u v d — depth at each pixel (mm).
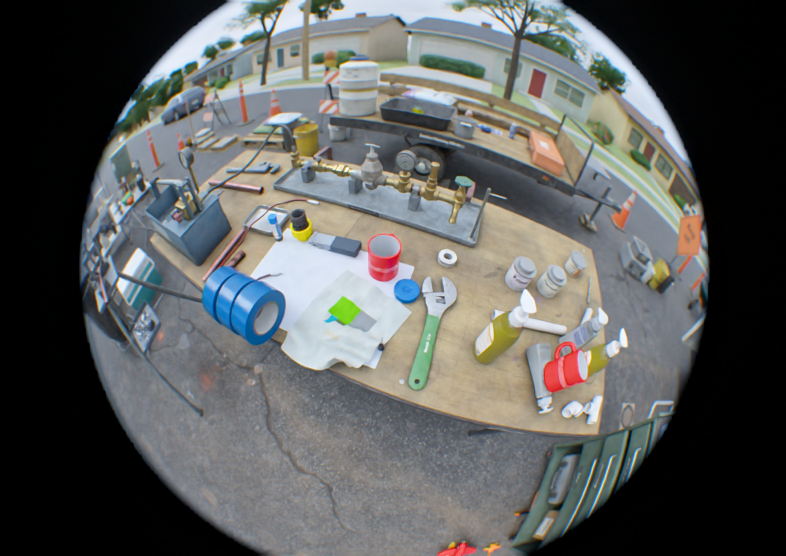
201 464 730
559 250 791
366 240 739
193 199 542
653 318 1590
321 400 1189
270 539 501
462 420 471
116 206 1124
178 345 1203
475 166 2837
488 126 2279
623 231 2511
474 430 1123
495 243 775
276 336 535
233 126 3819
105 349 855
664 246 2689
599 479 365
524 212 2348
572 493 469
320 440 1043
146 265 1250
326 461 969
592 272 741
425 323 576
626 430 442
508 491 842
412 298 609
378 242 642
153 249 1699
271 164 970
